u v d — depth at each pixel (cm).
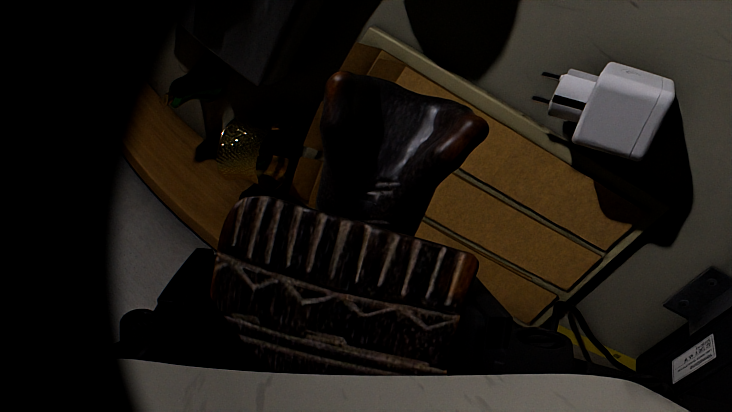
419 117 11.2
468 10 25.5
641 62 29.6
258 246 6.7
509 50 27.9
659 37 28.5
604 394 6.3
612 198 34.9
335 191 10.1
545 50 28.3
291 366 7.3
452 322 9.5
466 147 11.0
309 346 7.6
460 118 11.0
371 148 10.5
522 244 36.7
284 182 31.1
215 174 26.1
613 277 41.0
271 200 6.7
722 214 37.8
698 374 38.2
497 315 9.2
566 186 33.9
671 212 37.3
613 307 43.2
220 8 15.5
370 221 11.0
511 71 28.9
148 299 16.7
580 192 34.3
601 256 38.2
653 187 35.8
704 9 27.5
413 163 10.9
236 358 6.4
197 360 5.2
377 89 10.2
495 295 39.9
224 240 6.1
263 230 6.7
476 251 36.9
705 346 39.8
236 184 28.0
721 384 35.3
